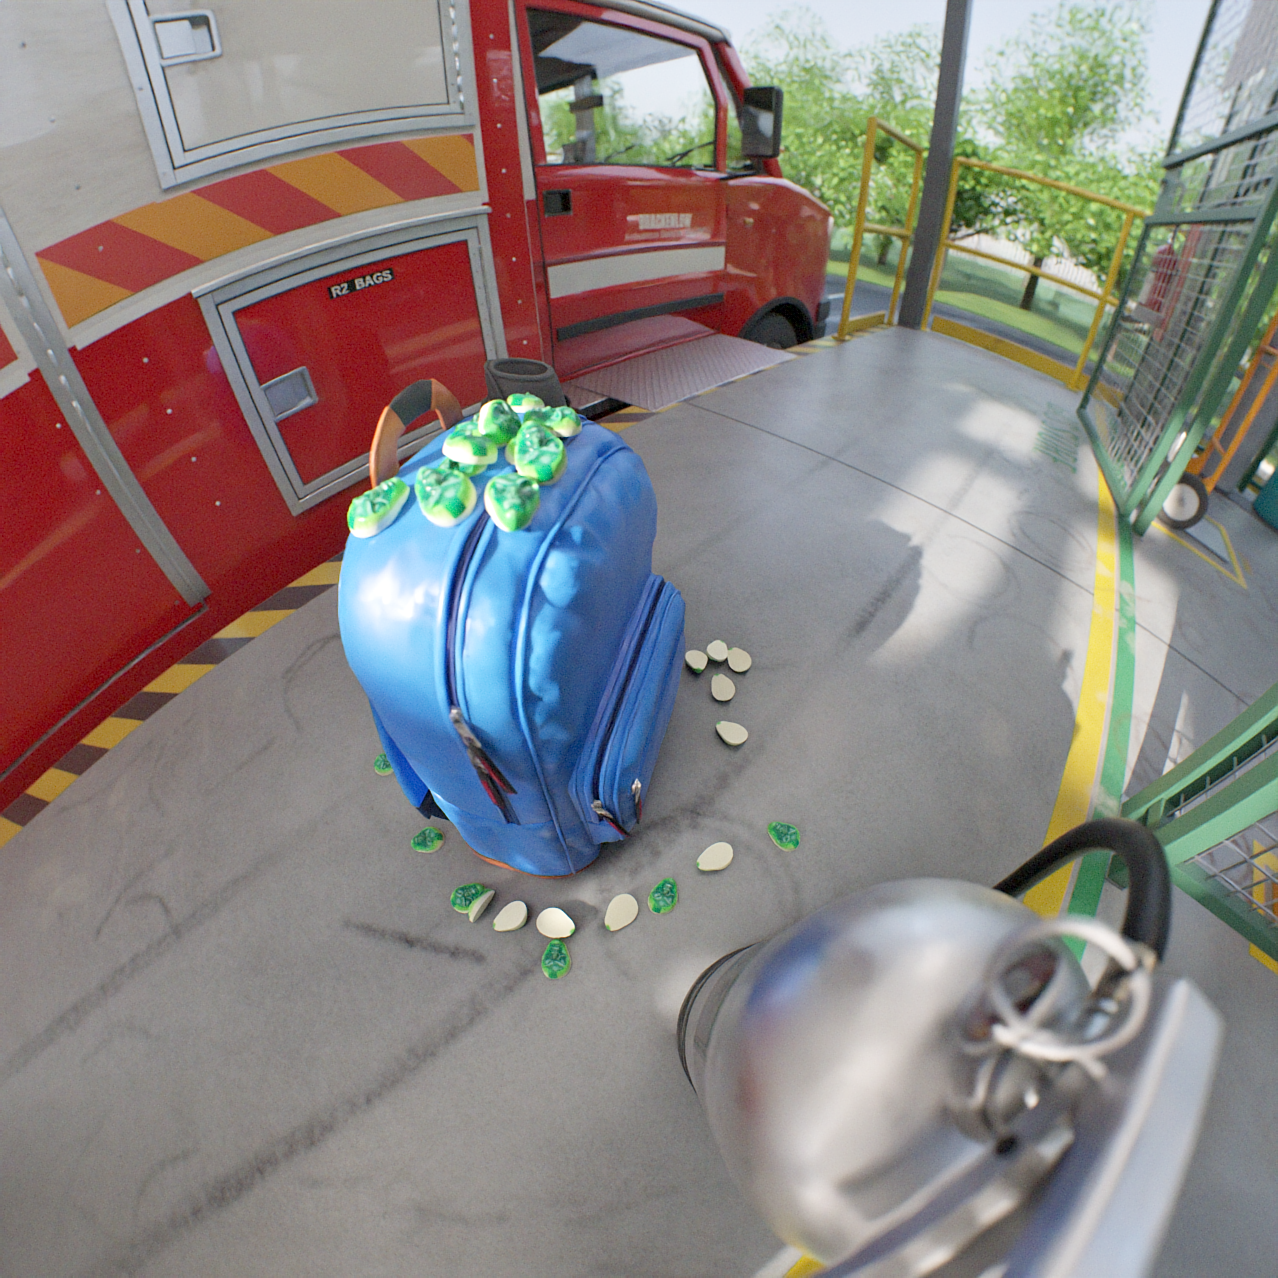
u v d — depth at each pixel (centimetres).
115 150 28.8
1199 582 87.2
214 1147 24.6
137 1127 22.8
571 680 29.8
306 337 74.3
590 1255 23.9
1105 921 41.7
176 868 47.7
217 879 47.9
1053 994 7.7
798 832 54.6
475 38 54.8
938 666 72.0
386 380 92.6
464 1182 28.5
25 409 38.0
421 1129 32.0
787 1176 9.6
